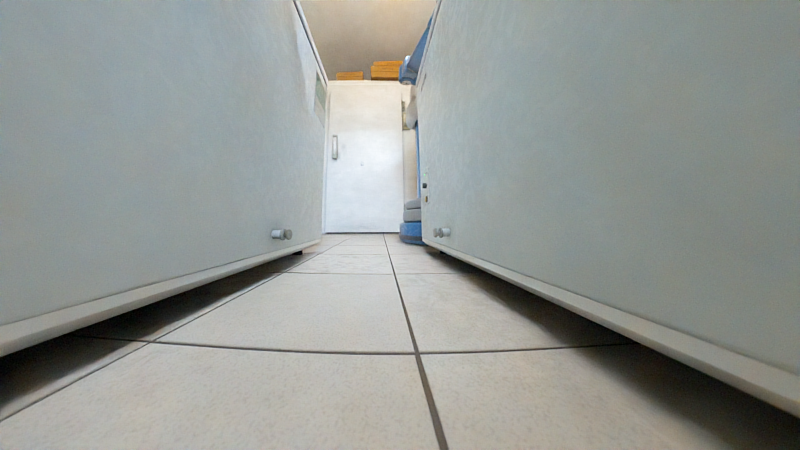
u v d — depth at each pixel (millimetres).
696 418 103
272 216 447
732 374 84
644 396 121
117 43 162
